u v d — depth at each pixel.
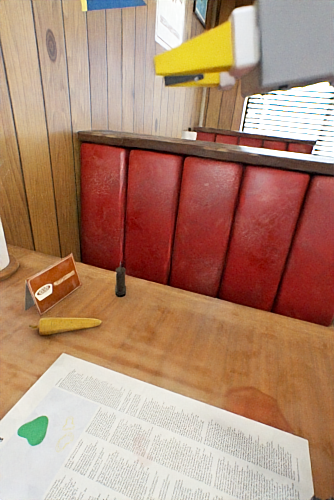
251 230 1.036
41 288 0.597
